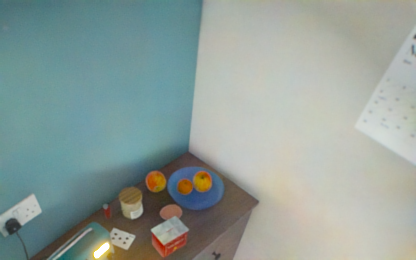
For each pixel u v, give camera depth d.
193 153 1.410
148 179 1.221
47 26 0.626
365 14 0.608
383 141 0.746
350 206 0.954
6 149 0.774
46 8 0.597
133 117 1.034
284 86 0.870
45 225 1.082
